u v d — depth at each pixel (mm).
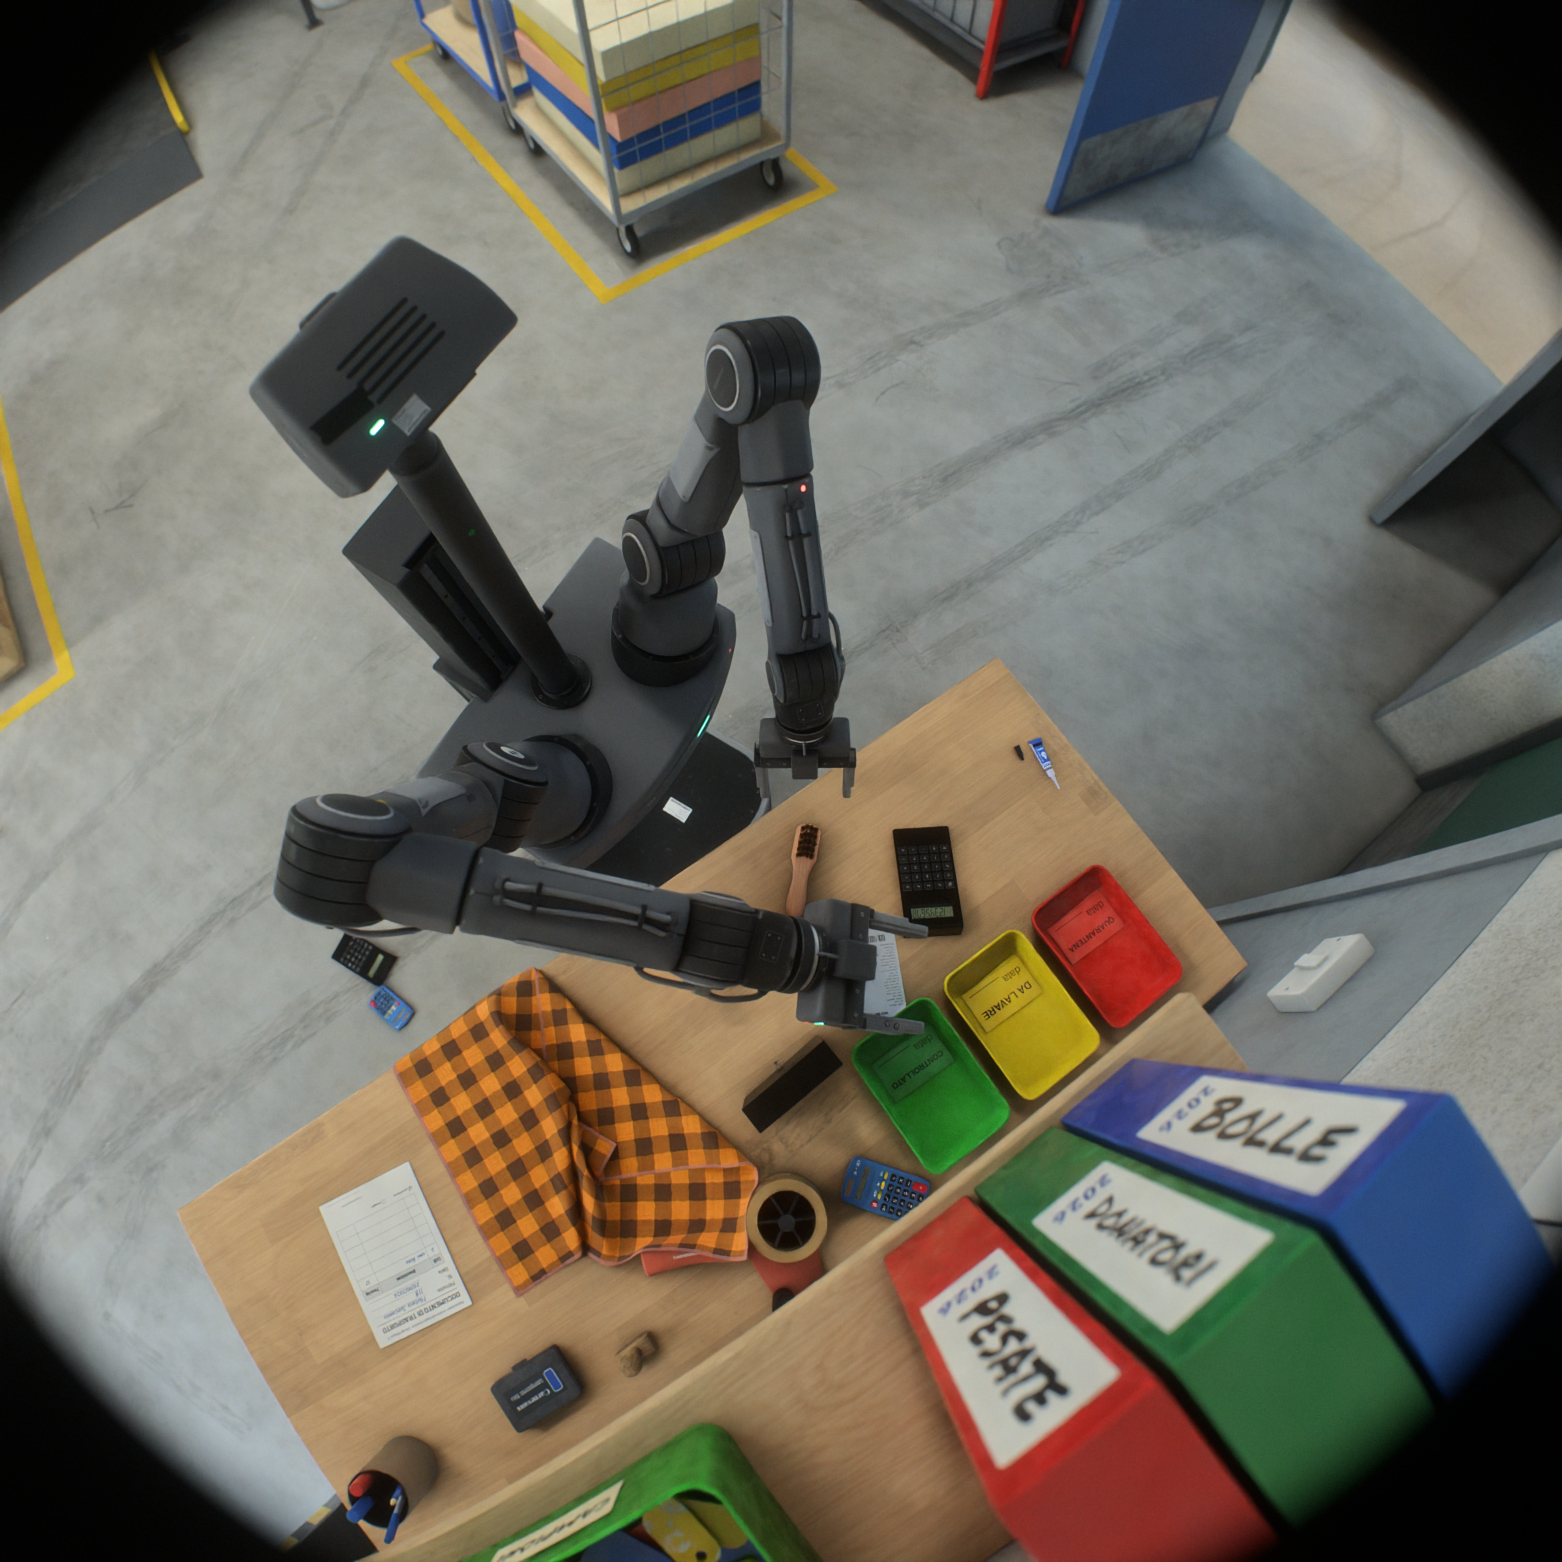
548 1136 1081
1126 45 2210
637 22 2108
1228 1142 359
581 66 2194
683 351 2596
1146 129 2616
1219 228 2802
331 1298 1018
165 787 2161
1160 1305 282
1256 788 2162
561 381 2561
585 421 2513
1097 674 2260
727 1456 453
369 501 2431
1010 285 2689
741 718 2221
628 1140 1085
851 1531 466
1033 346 2608
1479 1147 263
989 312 2651
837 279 2691
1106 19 2120
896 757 1248
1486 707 1858
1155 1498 232
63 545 2403
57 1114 1891
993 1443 268
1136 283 2703
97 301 2735
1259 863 2101
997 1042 1121
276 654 2280
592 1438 493
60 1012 1971
